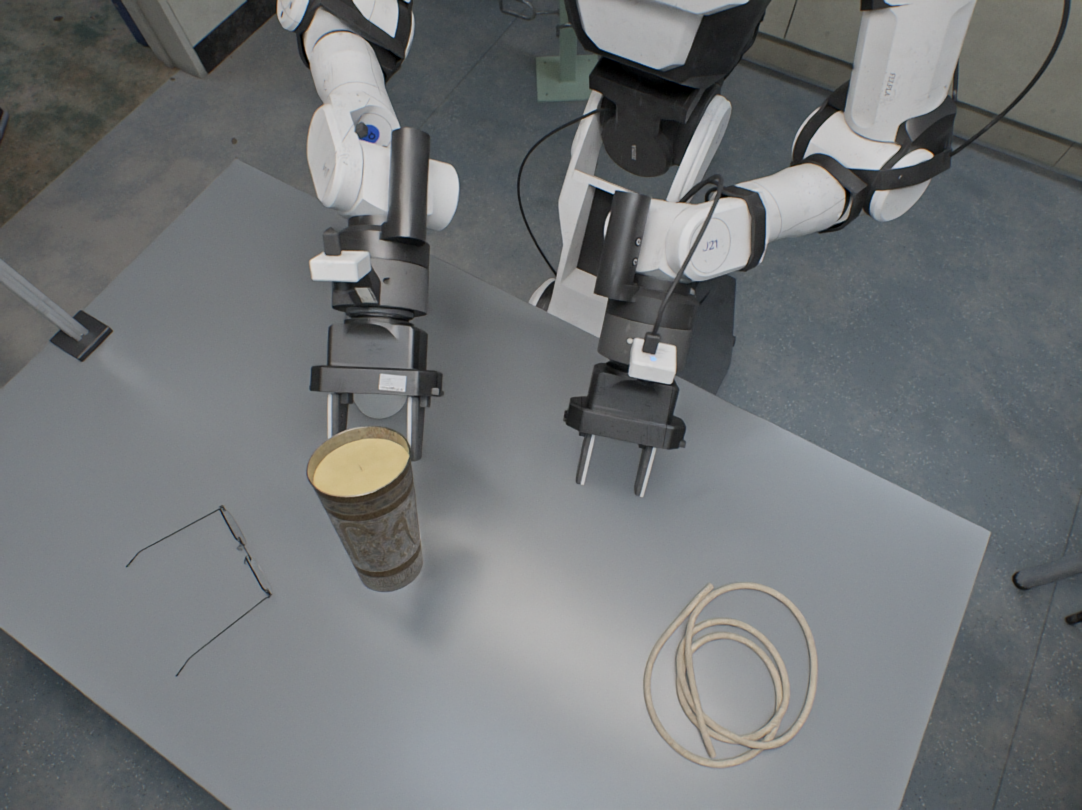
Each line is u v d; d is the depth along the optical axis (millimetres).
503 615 813
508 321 984
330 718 770
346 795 737
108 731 1411
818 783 732
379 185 612
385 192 615
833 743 748
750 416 914
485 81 2185
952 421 1660
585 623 807
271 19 2334
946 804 1325
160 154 2084
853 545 838
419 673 788
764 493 869
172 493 886
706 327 1589
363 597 825
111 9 2374
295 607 822
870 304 1804
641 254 635
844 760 741
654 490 873
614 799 730
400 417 924
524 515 863
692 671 769
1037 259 1852
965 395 1688
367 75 694
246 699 780
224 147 2090
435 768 746
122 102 2181
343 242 614
